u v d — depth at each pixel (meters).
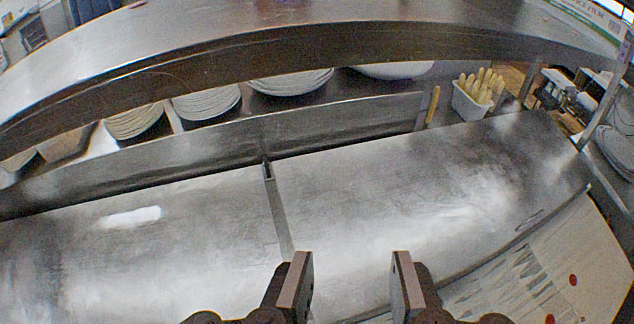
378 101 0.659
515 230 0.534
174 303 0.426
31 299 0.334
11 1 1.674
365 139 0.744
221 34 0.185
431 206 0.585
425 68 0.637
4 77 0.286
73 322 0.344
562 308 0.438
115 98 0.182
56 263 0.420
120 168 0.554
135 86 0.183
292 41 0.203
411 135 0.724
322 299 0.457
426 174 0.642
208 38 0.181
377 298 0.458
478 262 0.496
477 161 0.675
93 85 0.164
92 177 0.537
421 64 0.611
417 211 0.577
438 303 0.075
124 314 0.391
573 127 1.743
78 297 0.385
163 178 0.623
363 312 0.442
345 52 0.224
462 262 0.498
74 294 0.386
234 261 0.495
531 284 0.513
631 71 0.759
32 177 0.448
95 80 0.163
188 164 0.620
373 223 0.558
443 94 0.999
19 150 0.159
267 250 0.514
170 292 0.439
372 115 0.688
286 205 0.580
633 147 0.895
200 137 0.578
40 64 0.241
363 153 0.677
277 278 0.096
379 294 0.463
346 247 0.524
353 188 0.612
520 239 0.594
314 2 0.253
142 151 0.547
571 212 0.657
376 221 0.561
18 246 0.410
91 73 0.162
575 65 0.337
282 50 0.207
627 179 0.824
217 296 0.447
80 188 0.542
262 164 0.679
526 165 0.673
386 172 0.643
